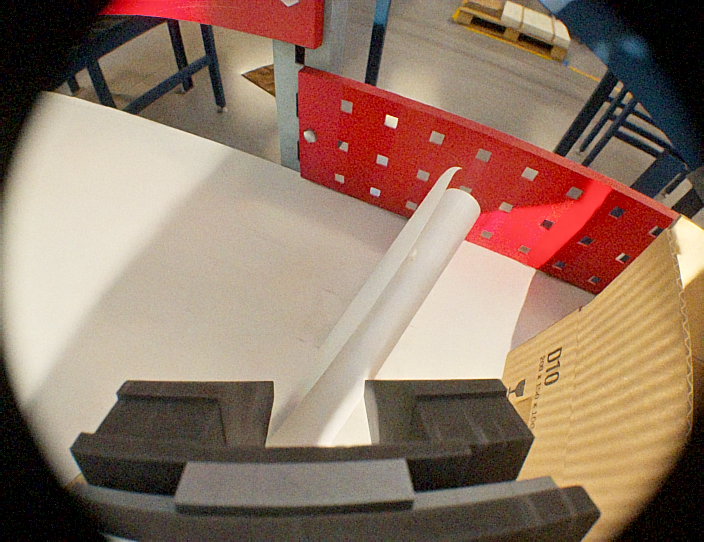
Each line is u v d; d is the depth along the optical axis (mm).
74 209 280
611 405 119
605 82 1014
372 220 319
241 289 261
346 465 56
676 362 91
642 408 100
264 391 134
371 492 52
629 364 117
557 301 296
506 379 236
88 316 230
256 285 265
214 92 1712
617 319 137
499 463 70
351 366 166
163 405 70
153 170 317
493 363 256
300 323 252
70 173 302
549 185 236
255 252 281
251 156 345
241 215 301
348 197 331
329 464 56
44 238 259
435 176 270
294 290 267
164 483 55
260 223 299
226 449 57
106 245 265
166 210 293
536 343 215
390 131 253
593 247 262
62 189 290
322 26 213
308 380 152
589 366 147
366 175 297
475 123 231
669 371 93
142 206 292
